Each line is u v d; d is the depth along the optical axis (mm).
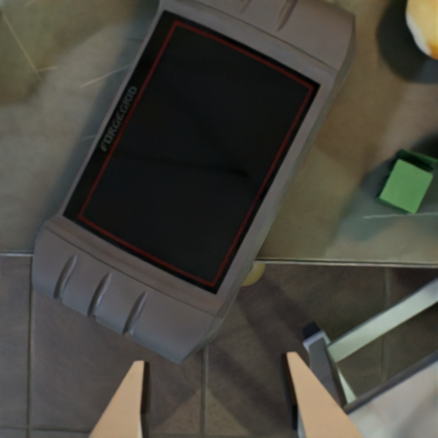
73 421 1363
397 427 693
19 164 533
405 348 1314
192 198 486
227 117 484
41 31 533
